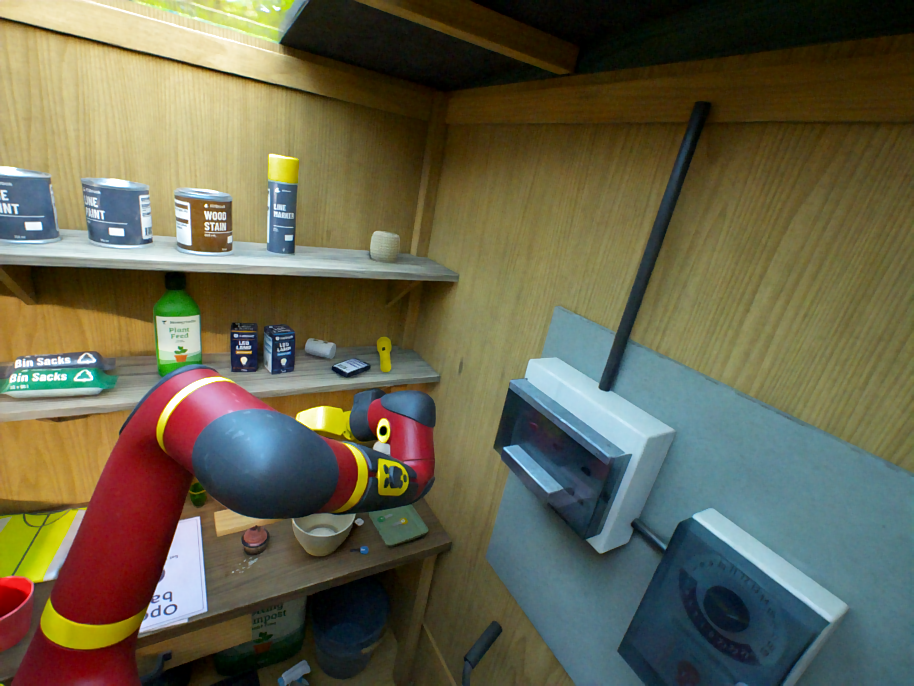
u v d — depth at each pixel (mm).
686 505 631
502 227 990
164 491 516
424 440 811
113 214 824
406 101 1124
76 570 489
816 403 505
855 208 469
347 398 1420
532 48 738
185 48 883
